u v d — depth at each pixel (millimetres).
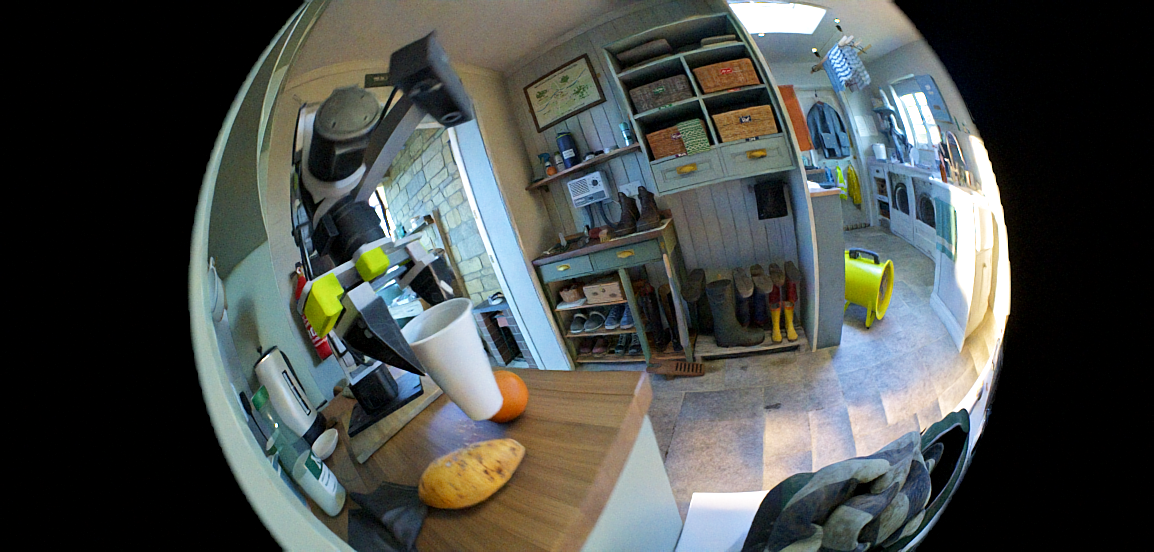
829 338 1180
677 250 1712
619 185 1729
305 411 262
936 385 371
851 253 1230
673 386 1502
